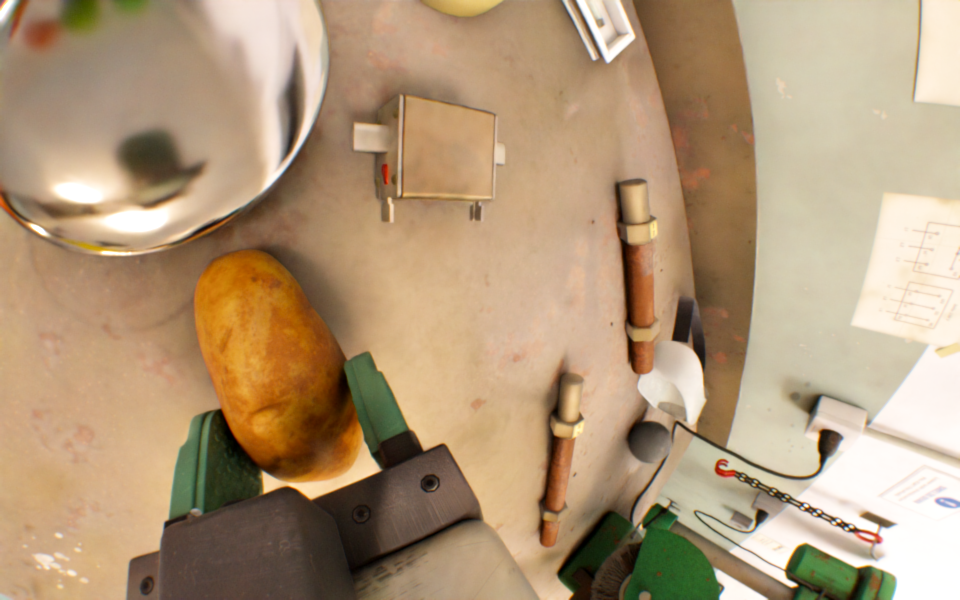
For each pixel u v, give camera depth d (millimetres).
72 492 79
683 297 387
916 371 238
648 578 305
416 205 164
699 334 452
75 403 82
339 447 114
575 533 409
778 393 473
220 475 82
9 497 57
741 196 296
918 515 303
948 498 235
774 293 369
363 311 160
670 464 652
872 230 221
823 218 260
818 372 377
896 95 140
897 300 228
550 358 260
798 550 606
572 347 275
